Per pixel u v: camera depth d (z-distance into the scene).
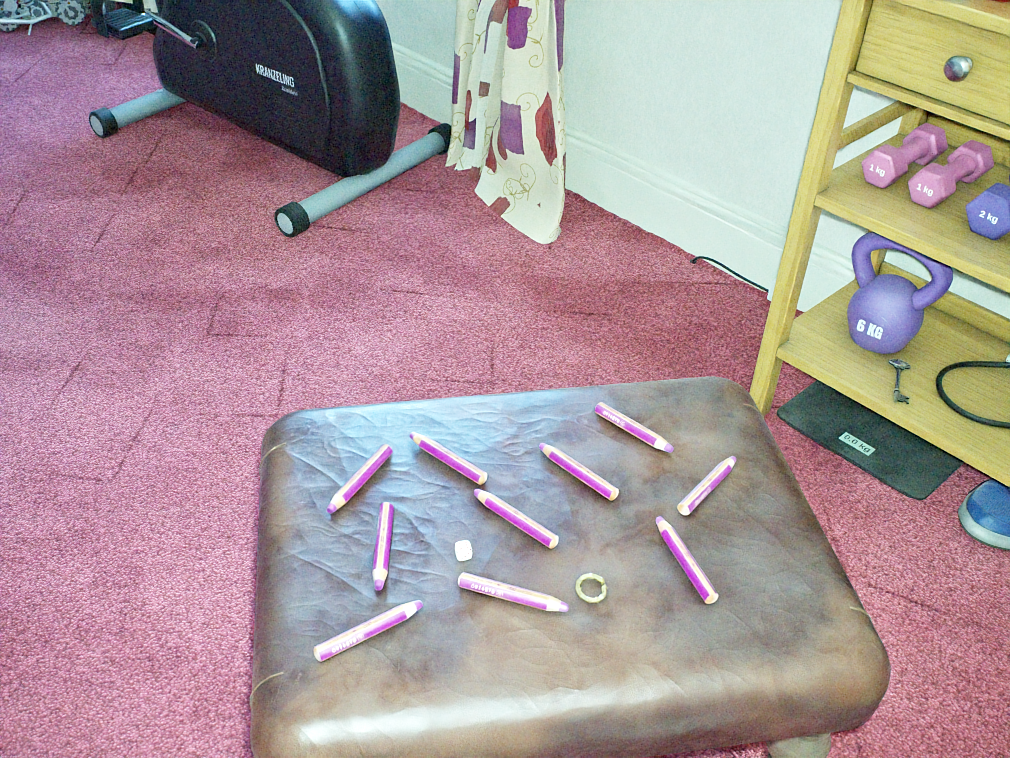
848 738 1.367
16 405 1.846
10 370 1.923
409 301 2.131
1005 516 1.616
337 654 0.939
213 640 1.463
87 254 2.239
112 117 2.640
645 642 0.959
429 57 2.725
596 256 2.284
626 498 1.099
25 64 3.028
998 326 1.783
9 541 1.597
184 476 1.717
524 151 2.317
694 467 1.140
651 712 0.926
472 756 0.911
